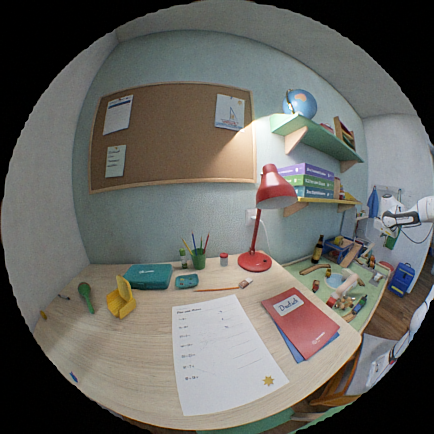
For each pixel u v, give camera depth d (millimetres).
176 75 332
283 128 469
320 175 443
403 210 206
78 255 366
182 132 431
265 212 642
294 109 400
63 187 273
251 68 391
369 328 347
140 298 312
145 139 396
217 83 385
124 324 205
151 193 475
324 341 150
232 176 537
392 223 256
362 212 914
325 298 435
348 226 844
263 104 482
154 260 550
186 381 108
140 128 374
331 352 118
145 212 487
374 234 988
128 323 213
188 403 61
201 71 352
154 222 508
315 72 450
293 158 608
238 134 491
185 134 437
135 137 380
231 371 136
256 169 552
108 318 202
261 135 529
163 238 537
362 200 1031
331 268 654
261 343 195
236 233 628
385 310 367
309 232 790
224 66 362
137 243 507
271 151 564
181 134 432
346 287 365
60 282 208
